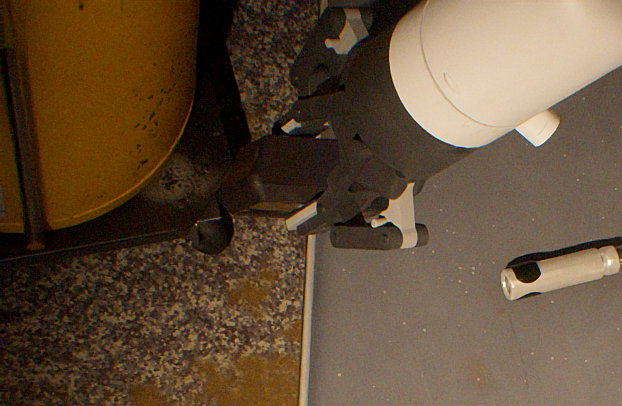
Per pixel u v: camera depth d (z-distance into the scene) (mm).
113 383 1599
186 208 1550
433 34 749
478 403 1105
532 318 1133
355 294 1113
